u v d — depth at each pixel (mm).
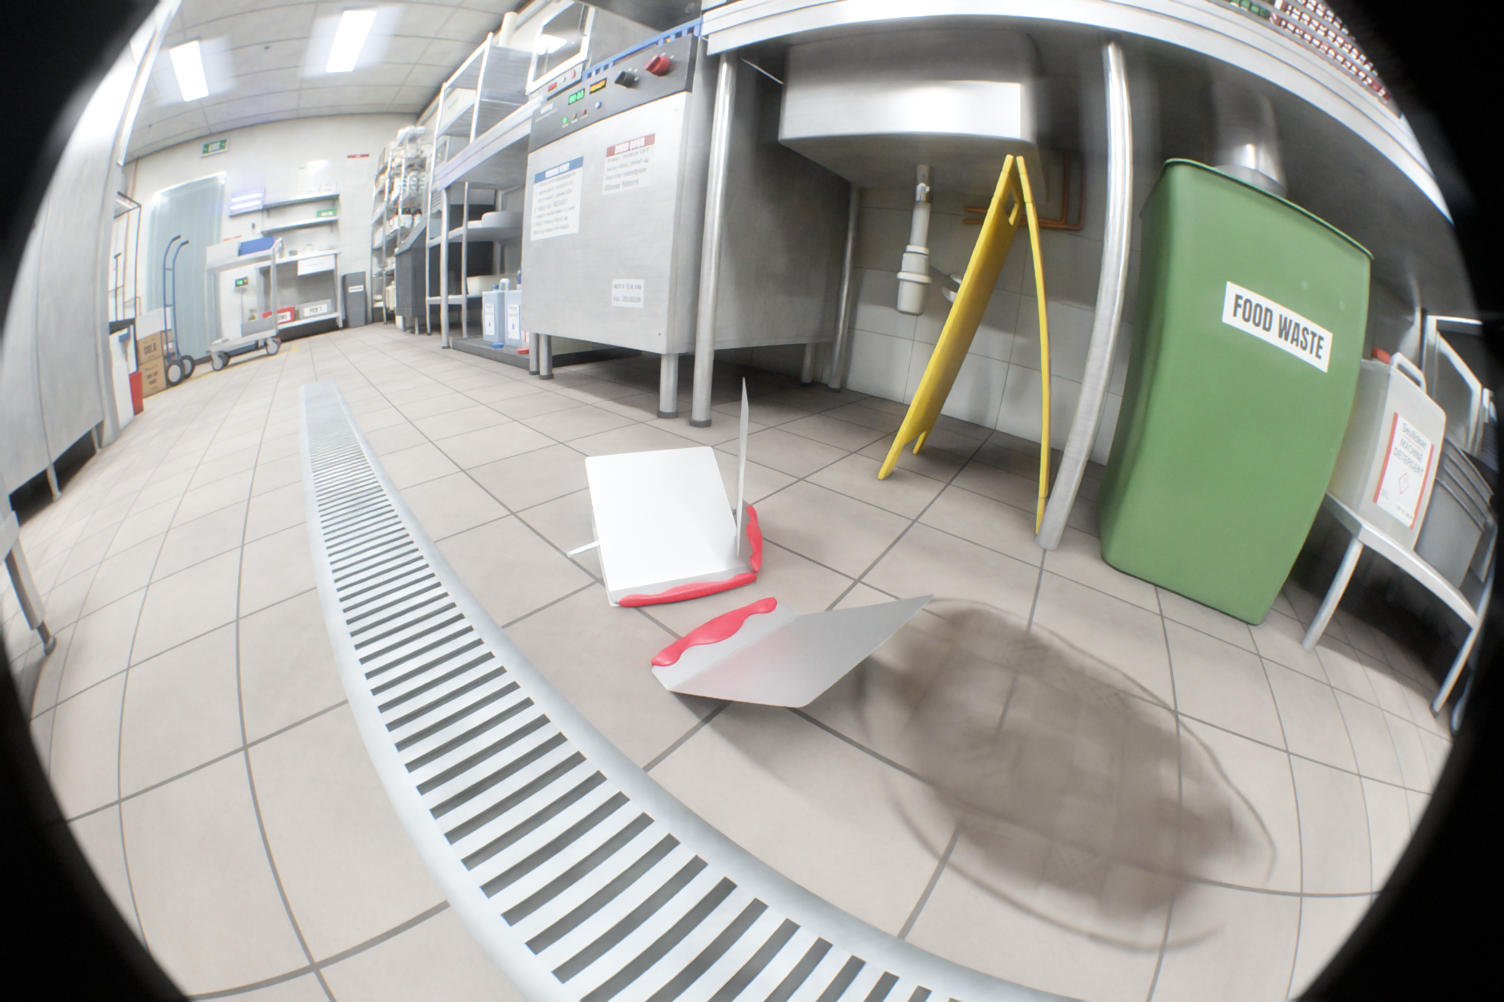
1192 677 333
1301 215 200
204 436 732
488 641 360
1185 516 457
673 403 1019
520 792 241
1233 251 308
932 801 259
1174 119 432
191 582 294
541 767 259
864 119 655
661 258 847
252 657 255
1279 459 334
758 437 949
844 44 609
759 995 137
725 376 1513
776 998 137
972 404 1257
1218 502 417
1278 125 193
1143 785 232
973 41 477
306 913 99
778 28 559
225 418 884
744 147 863
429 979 104
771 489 720
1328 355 236
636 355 1778
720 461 810
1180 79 308
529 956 139
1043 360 568
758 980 146
